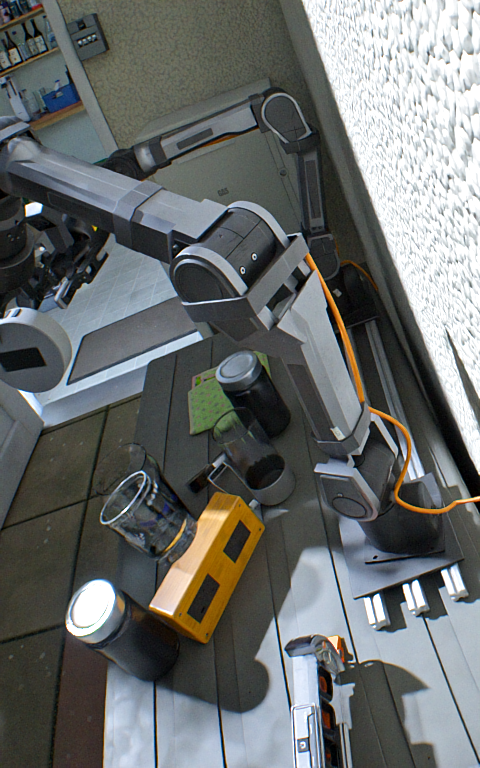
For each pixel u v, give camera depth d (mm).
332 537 668
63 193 389
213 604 573
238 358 806
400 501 574
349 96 552
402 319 1103
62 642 1057
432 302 505
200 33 1527
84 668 994
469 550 619
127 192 404
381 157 476
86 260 675
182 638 556
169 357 1086
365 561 596
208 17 1516
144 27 1451
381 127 411
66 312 2630
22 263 486
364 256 2003
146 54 1487
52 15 1312
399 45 257
